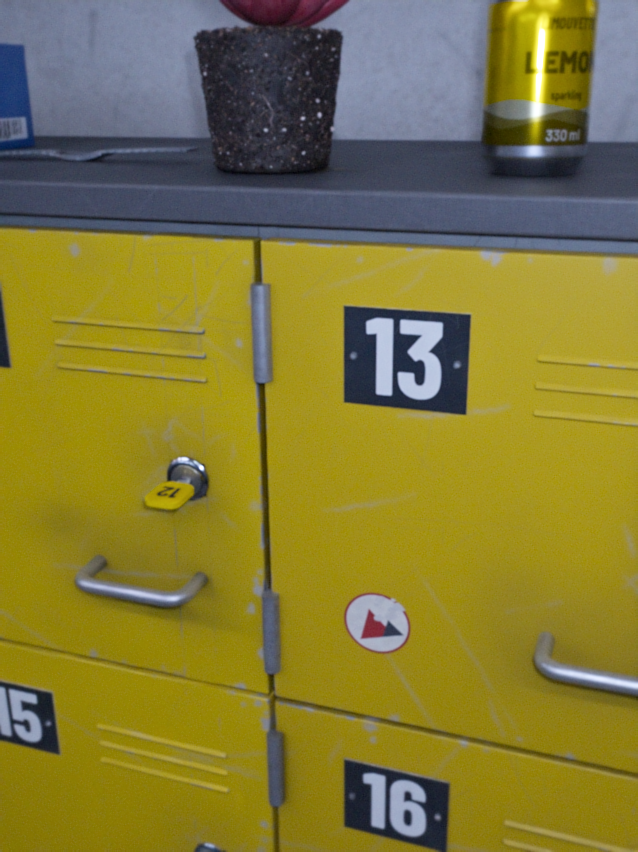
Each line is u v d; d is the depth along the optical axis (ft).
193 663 2.215
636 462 1.703
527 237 1.696
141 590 2.047
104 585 2.073
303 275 1.797
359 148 2.728
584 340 1.661
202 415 1.978
